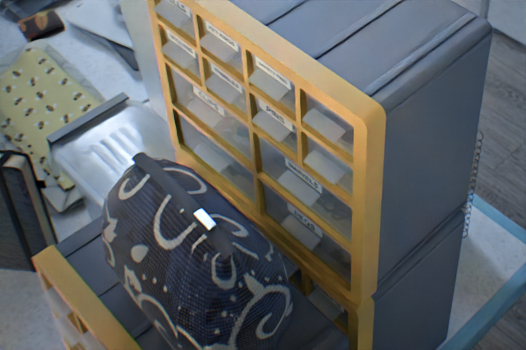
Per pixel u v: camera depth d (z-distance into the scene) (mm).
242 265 679
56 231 1162
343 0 758
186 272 676
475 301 1095
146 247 704
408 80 684
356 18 740
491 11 2797
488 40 745
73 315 850
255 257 691
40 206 1052
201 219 677
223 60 743
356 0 758
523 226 2257
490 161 2421
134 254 715
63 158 1074
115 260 744
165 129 1113
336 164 732
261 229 878
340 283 812
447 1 760
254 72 729
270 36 717
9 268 1111
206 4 747
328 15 742
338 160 710
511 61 2733
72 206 1188
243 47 727
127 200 729
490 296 1100
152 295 701
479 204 1209
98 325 789
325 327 792
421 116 716
